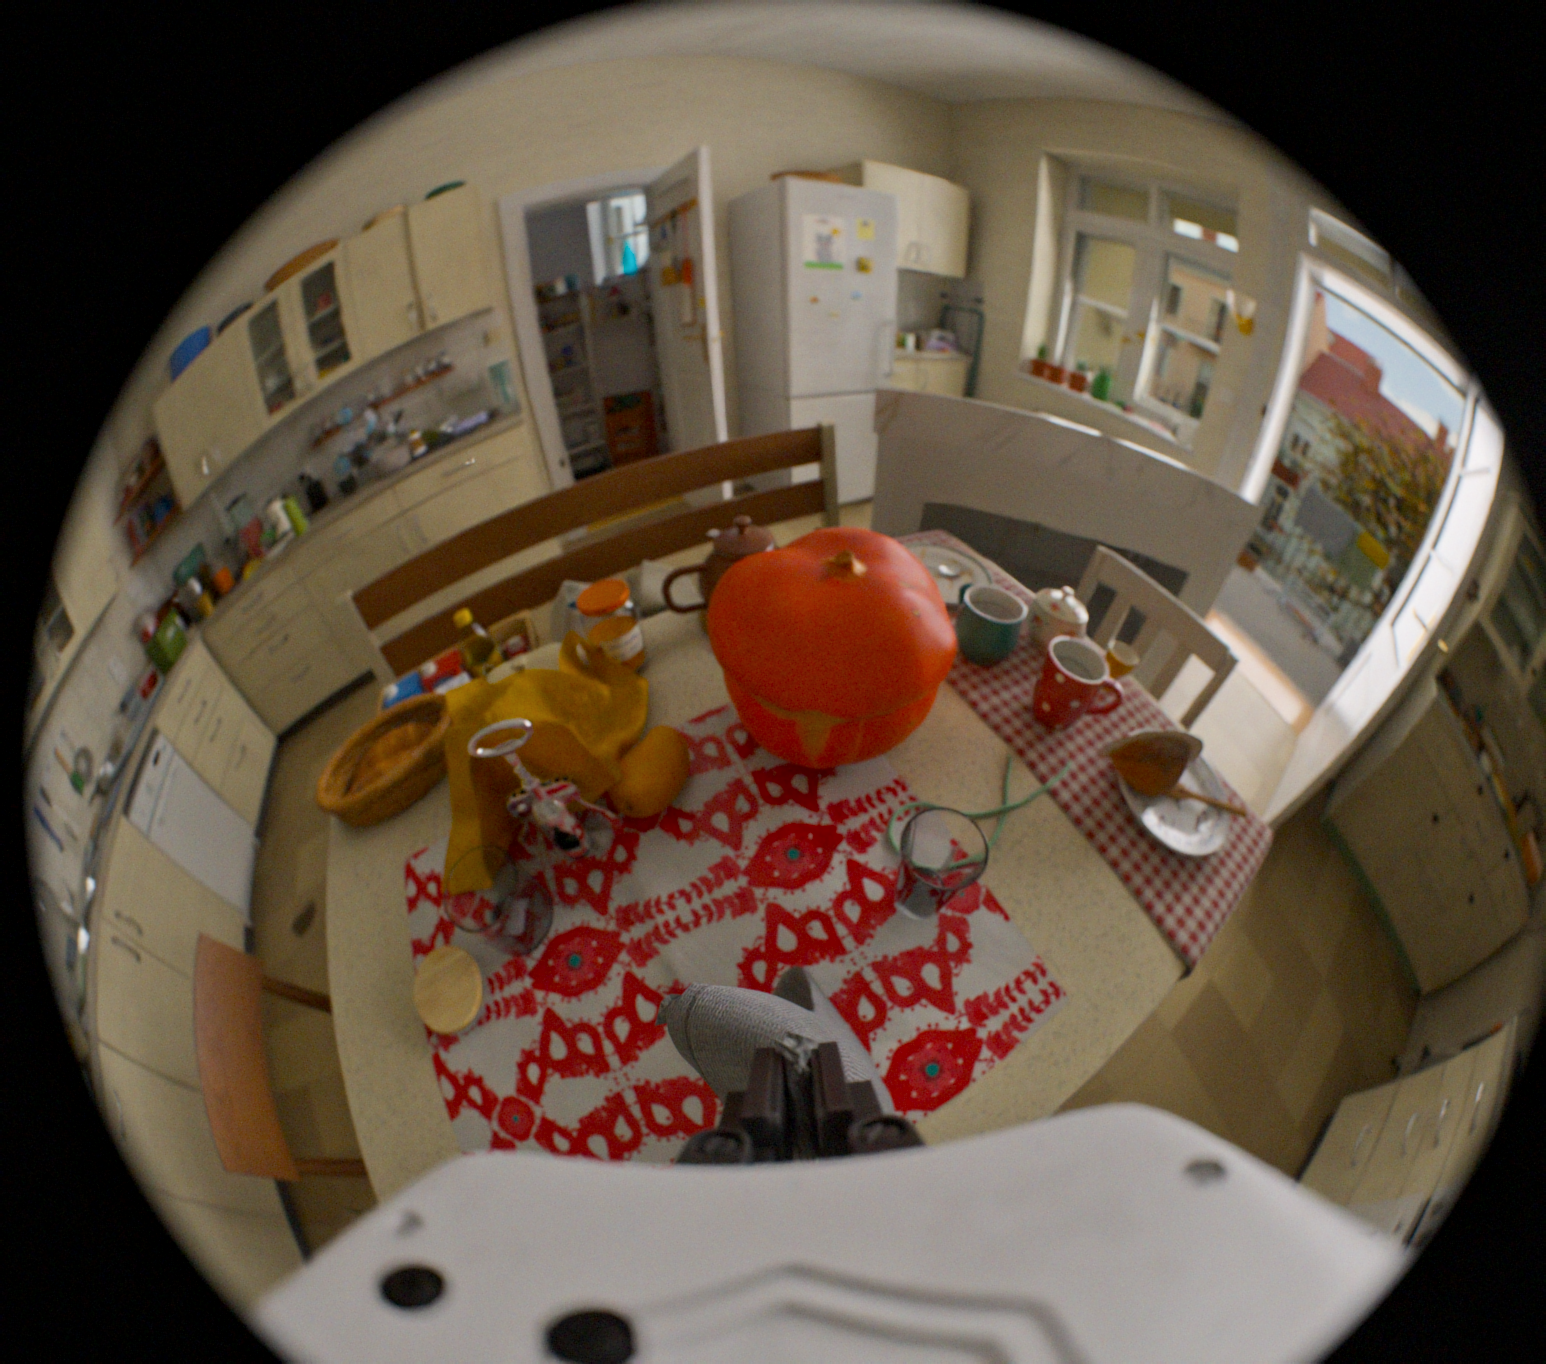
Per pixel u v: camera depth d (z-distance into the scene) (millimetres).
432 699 531
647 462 918
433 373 1260
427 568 790
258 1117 222
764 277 1442
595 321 2139
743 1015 141
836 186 985
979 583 726
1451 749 533
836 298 1492
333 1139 674
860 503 2563
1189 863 451
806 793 516
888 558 434
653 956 414
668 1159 308
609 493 923
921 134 966
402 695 764
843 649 382
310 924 1084
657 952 416
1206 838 451
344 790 502
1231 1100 788
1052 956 407
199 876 733
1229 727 1588
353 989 359
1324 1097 665
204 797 857
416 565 769
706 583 608
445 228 605
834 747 445
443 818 496
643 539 1041
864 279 1443
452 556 810
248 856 1082
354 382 1028
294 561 1121
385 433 1146
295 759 1531
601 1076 347
